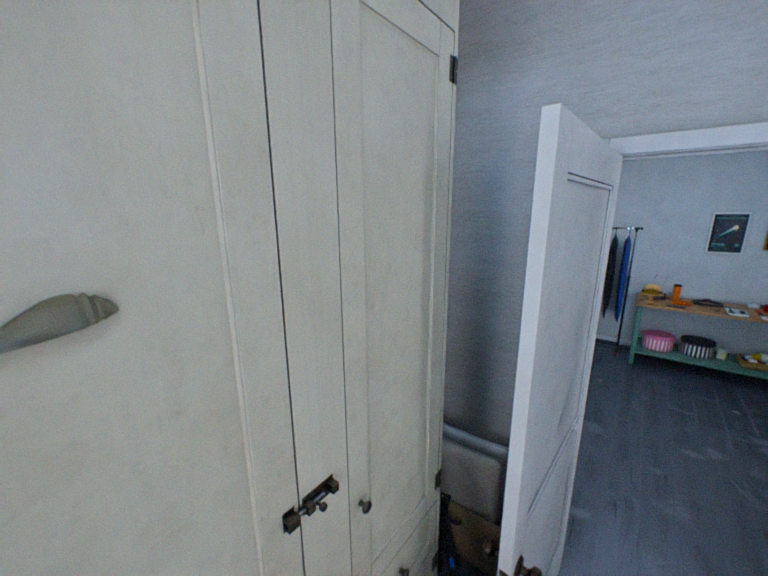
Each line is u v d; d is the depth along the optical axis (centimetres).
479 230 172.0
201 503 52.0
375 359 83.0
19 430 34.9
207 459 51.8
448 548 146.4
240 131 48.0
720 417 303.2
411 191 85.2
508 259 165.9
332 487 72.7
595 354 434.6
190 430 49.1
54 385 36.6
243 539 59.2
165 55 40.3
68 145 34.8
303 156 57.1
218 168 46.5
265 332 56.0
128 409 42.5
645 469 243.4
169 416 46.5
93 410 39.6
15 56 31.2
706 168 382.3
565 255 88.6
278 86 51.7
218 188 47.1
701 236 395.6
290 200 56.3
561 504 153.7
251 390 55.5
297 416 64.3
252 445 57.1
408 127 80.4
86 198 36.5
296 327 61.1
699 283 404.5
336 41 59.2
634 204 427.7
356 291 72.8
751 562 179.4
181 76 42.0
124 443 42.6
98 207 37.4
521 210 157.8
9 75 31.1
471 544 175.4
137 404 43.2
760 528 198.4
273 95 51.3
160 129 41.0
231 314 51.4
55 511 38.2
